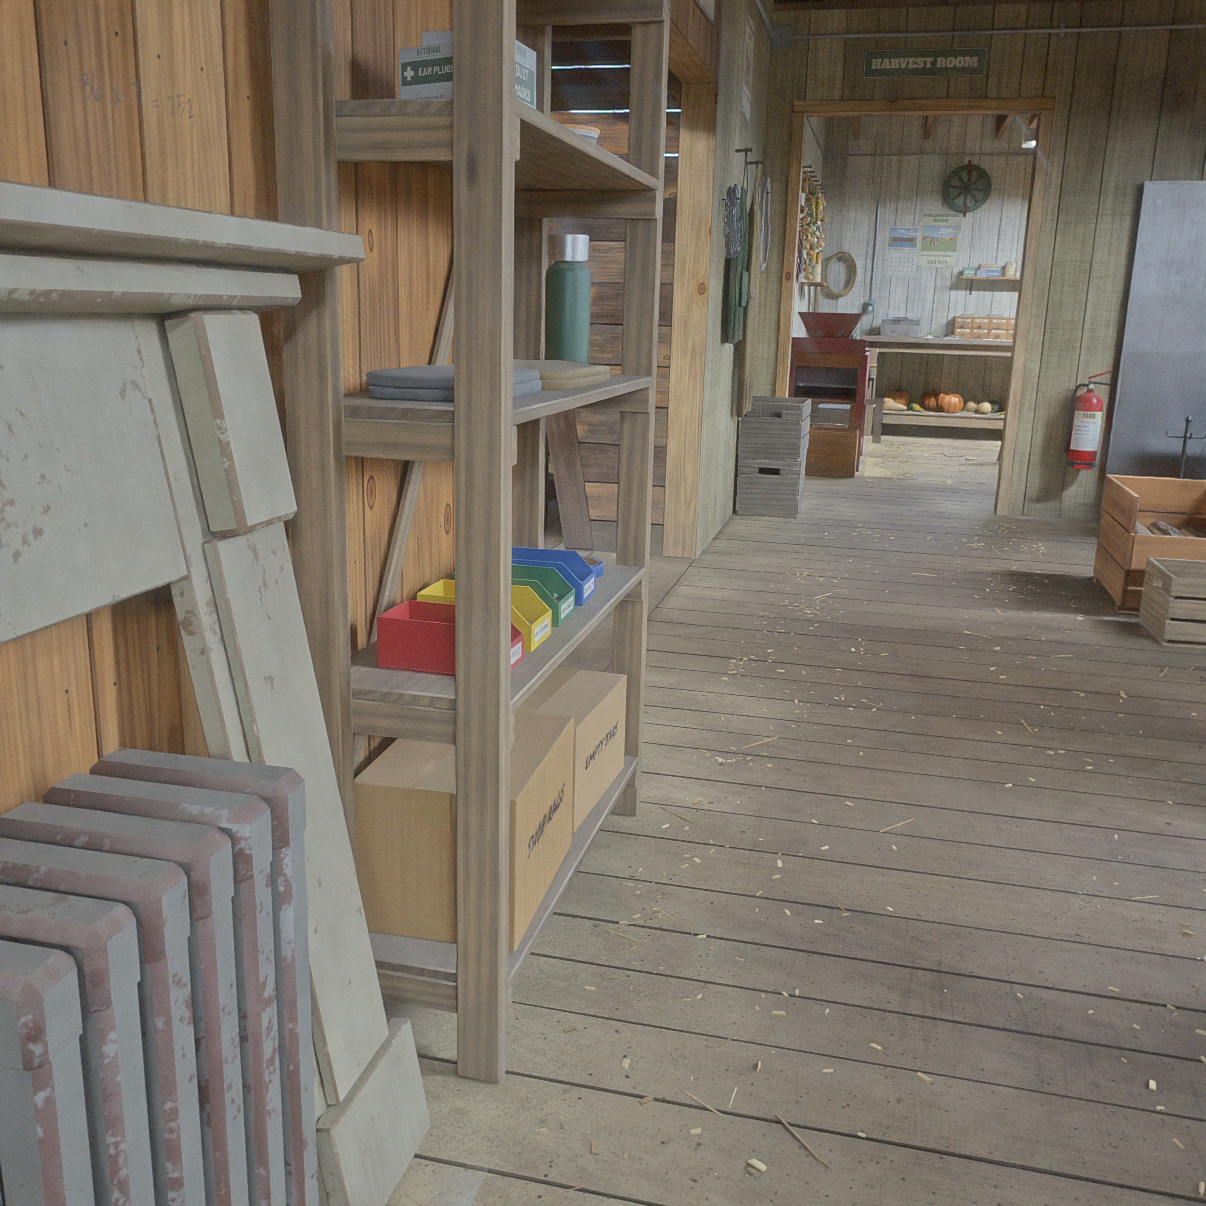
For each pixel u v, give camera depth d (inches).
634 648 93.87
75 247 36.53
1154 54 225.42
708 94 181.64
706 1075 64.72
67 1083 29.74
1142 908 84.52
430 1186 56.05
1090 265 236.77
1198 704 130.31
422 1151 58.37
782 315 252.98
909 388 427.82
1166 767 111.57
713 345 198.93
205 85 49.89
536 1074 64.42
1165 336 234.99
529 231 88.08
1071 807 101.70
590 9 82.62
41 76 40.63
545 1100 62.36
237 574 47.90
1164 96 226.65
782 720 121.59
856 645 149.90
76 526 39.91
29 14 39.68
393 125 54.12
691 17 155.06
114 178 44.66
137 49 45.39
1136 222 232.89
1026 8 228.83
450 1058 65.58
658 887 85.64
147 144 46.42
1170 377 236.52
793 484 239.75
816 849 92.40
